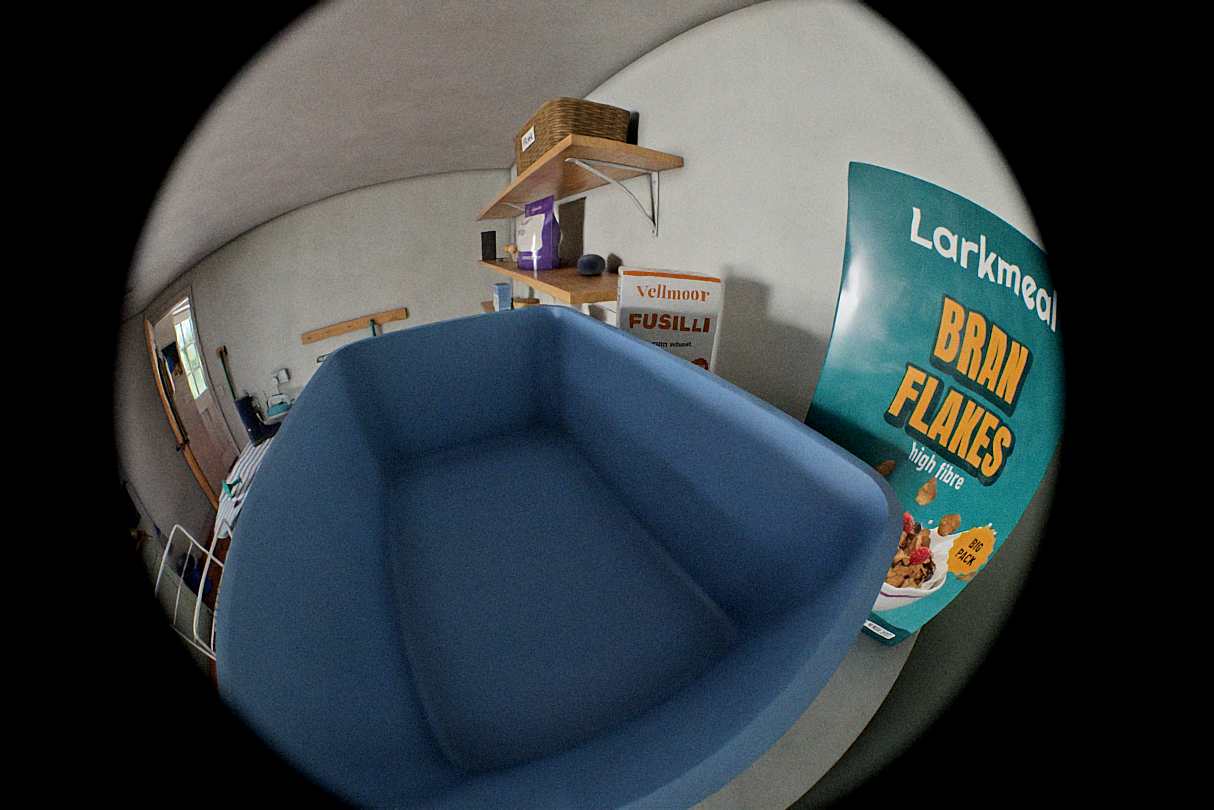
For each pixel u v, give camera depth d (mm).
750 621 142
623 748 54
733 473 159
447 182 1450
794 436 123
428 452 315
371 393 261
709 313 340
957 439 70
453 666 131
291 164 493
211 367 961
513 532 241
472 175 1496
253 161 292
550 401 368
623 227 698
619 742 65
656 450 219
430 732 79
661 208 557
